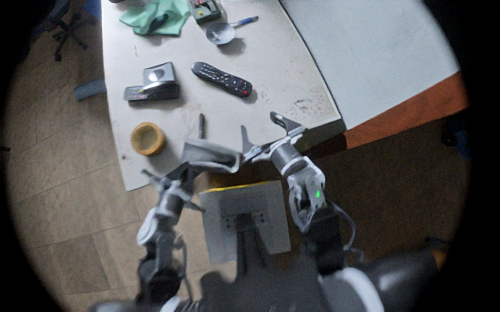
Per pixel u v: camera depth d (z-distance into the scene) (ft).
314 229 1.107
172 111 2.096
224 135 2.051
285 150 1.351
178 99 2.118
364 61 1.510
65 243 4.108
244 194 2.840
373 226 4.206
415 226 4.170
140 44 2.249
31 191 4.319
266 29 2.273
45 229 4.151
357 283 0.512
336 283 0.553
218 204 2.817
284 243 2.721
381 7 1.089
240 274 0.893
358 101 1.795
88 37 5.122
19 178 4.375
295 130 1.501
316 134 2.987
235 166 2.015
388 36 1.155
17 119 4.693
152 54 2.220
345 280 0.554
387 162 4.461
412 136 4.582
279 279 0.640
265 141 2.041
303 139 3.571
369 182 4.383
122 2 2.397
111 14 2.359
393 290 0.449
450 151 4.507
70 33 4.711
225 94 2.125
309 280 0.587
